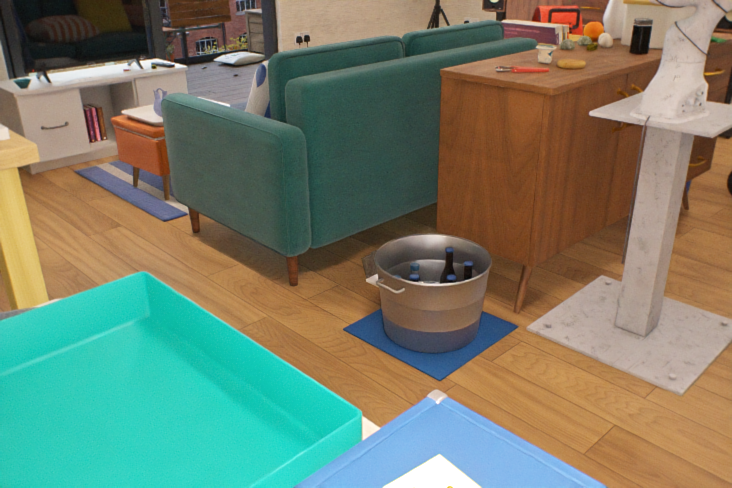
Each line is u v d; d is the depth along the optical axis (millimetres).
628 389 1946
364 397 1926
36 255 1136
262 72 2466
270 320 2310
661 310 2317
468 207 2322
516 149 2108
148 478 545
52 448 578
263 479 467
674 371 2001
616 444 1741
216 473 549
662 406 1876
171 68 4071
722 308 2349
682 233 2921
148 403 631
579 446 1736
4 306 2416
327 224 2478
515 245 2223
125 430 598
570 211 2263
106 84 3853
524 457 341
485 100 2138
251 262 2712
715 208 3172
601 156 2299
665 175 1960
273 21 4981
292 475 488
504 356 2102
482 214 2286
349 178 2488
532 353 2115
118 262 2726
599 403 1891
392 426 363
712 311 2332
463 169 2288
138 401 634
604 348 2114
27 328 679
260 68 2465
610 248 2793
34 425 605
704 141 2908
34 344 689
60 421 610
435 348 2101
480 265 2220
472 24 3011
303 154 2296
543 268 2637
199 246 2855
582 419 1831
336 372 2036
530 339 2187
